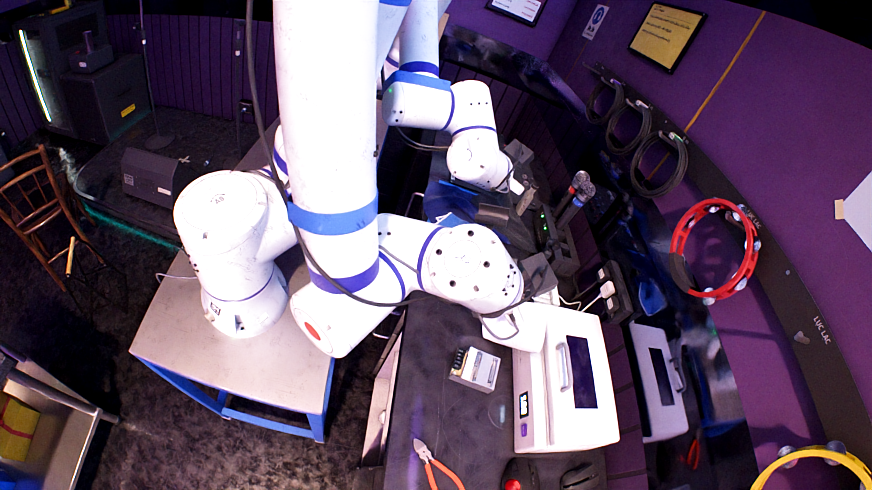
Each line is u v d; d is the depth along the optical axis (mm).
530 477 486
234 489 826
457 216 985
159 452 776
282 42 182
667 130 671
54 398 434
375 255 342
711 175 514
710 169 518
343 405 1248
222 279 423
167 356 446
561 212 1028
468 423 579
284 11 166
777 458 203
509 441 571
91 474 550
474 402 615
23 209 662
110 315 1008
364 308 363
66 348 786
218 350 502
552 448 507
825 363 201
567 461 563
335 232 282
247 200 419
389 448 501
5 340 580
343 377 1337
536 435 515
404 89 550
